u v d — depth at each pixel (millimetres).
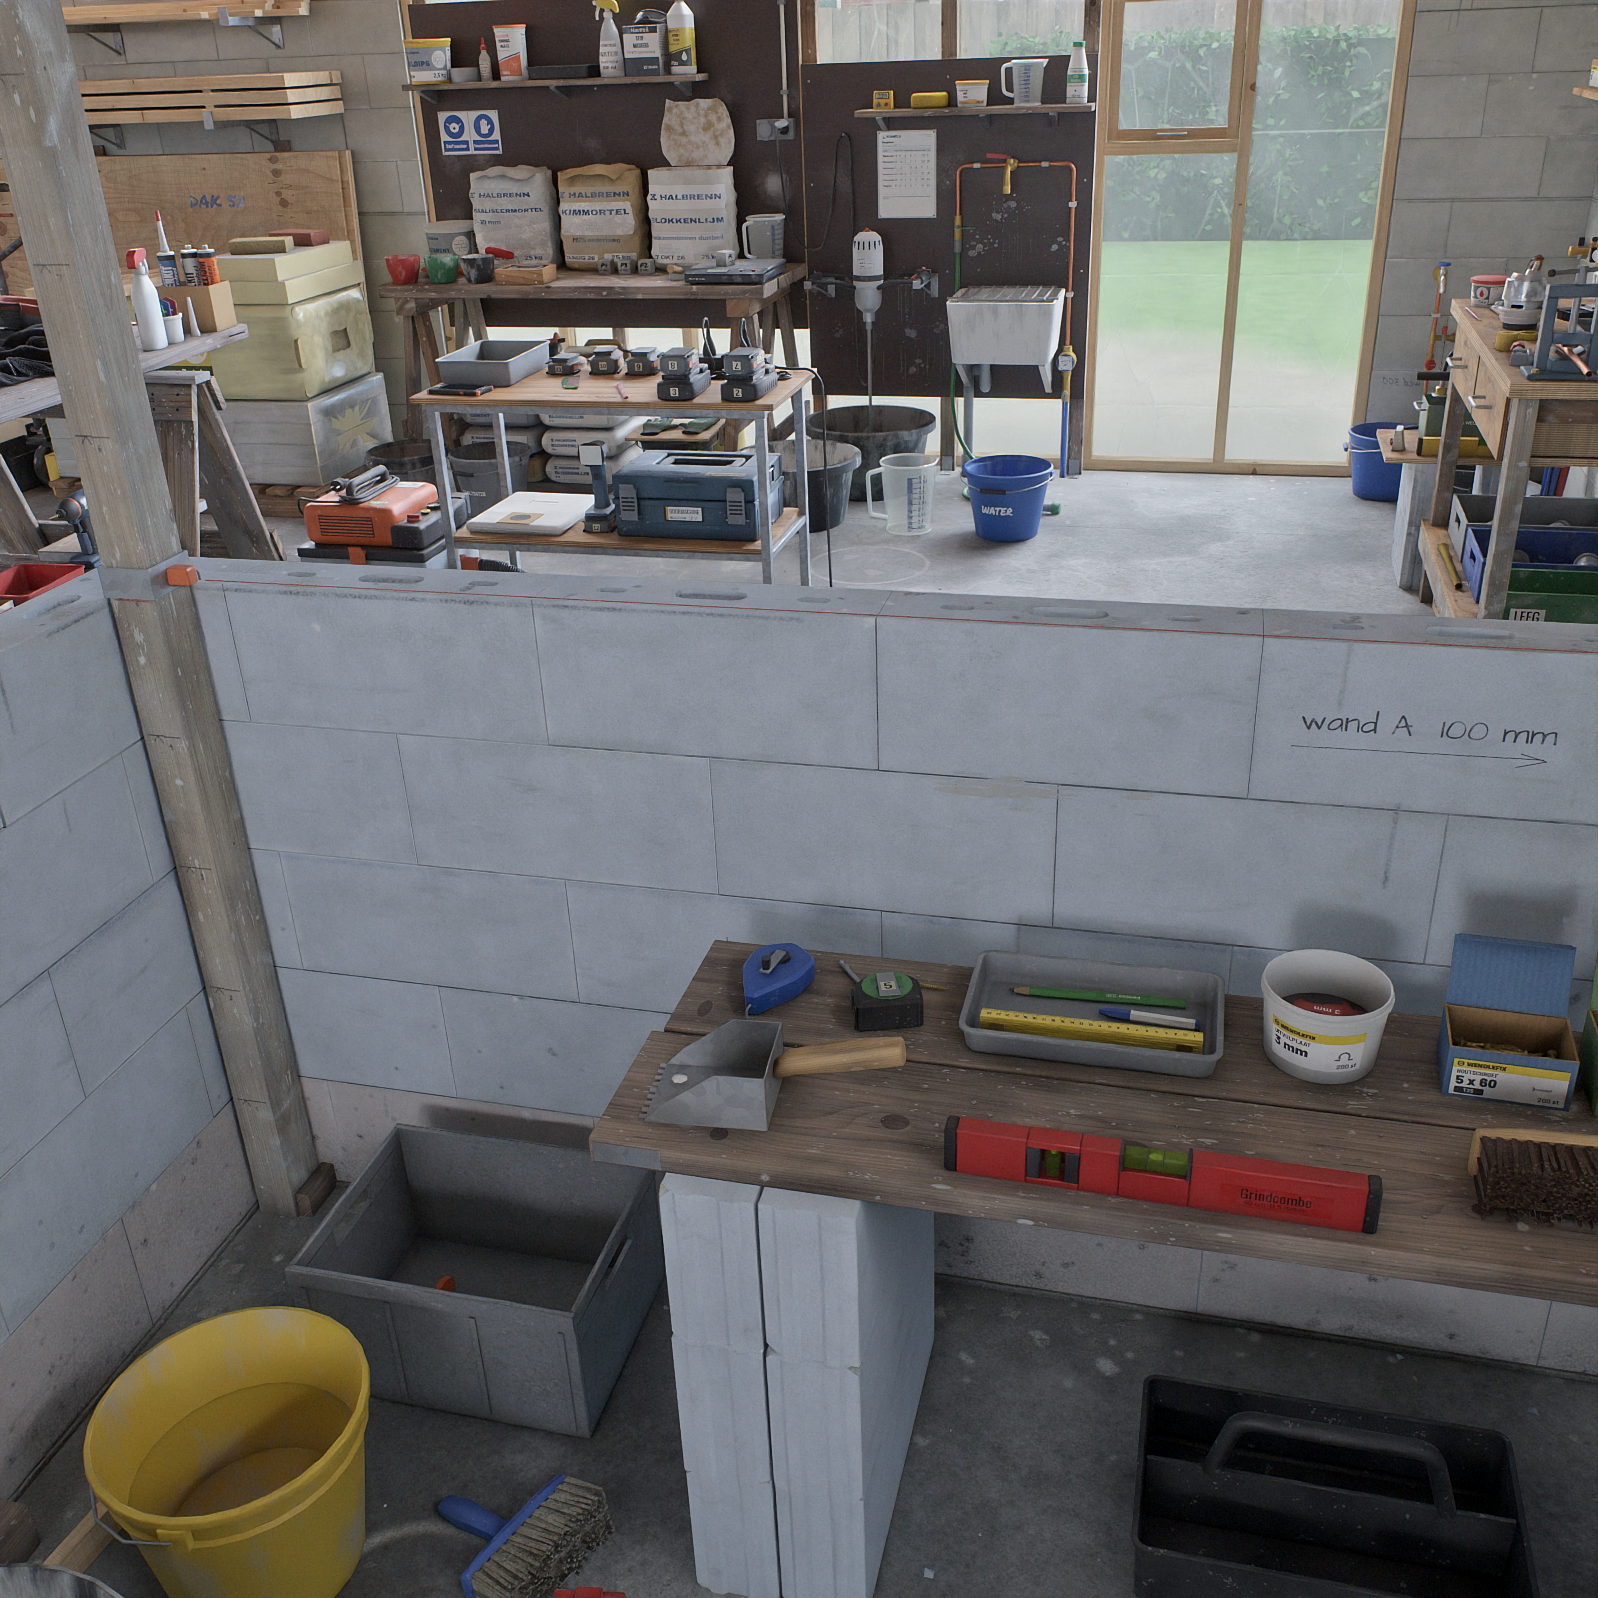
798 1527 1719
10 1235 1913
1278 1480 1799
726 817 1991
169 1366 1861
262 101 5968
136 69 6489
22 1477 1969
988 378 5974
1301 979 1693
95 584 2046
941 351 6084
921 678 1837
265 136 6391
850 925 2016
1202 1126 1561
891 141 5791
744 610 1859
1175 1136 1548
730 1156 1547
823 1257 1533
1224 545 5288
